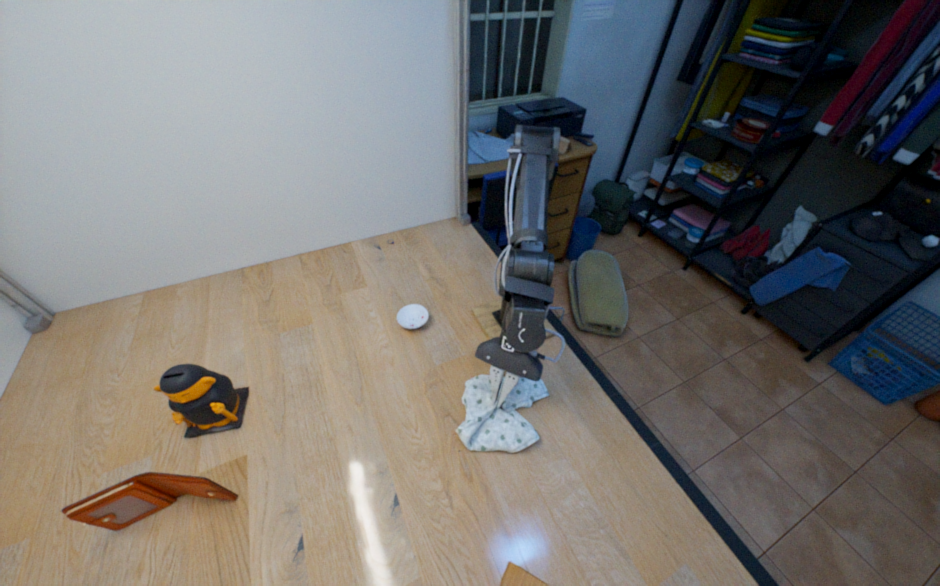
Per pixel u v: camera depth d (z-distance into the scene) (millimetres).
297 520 568
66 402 695
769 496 1442
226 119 746
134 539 544
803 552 1312
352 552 541
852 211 1752
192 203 822
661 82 2306
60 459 622
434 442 661
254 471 617
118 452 633
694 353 1932
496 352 618
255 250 964
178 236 856
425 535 559
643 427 696
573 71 1964
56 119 639
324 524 565
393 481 612
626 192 2465
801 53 1582
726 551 556
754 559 552
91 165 701
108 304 874
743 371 1860
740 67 2020
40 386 717
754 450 1571
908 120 1362
